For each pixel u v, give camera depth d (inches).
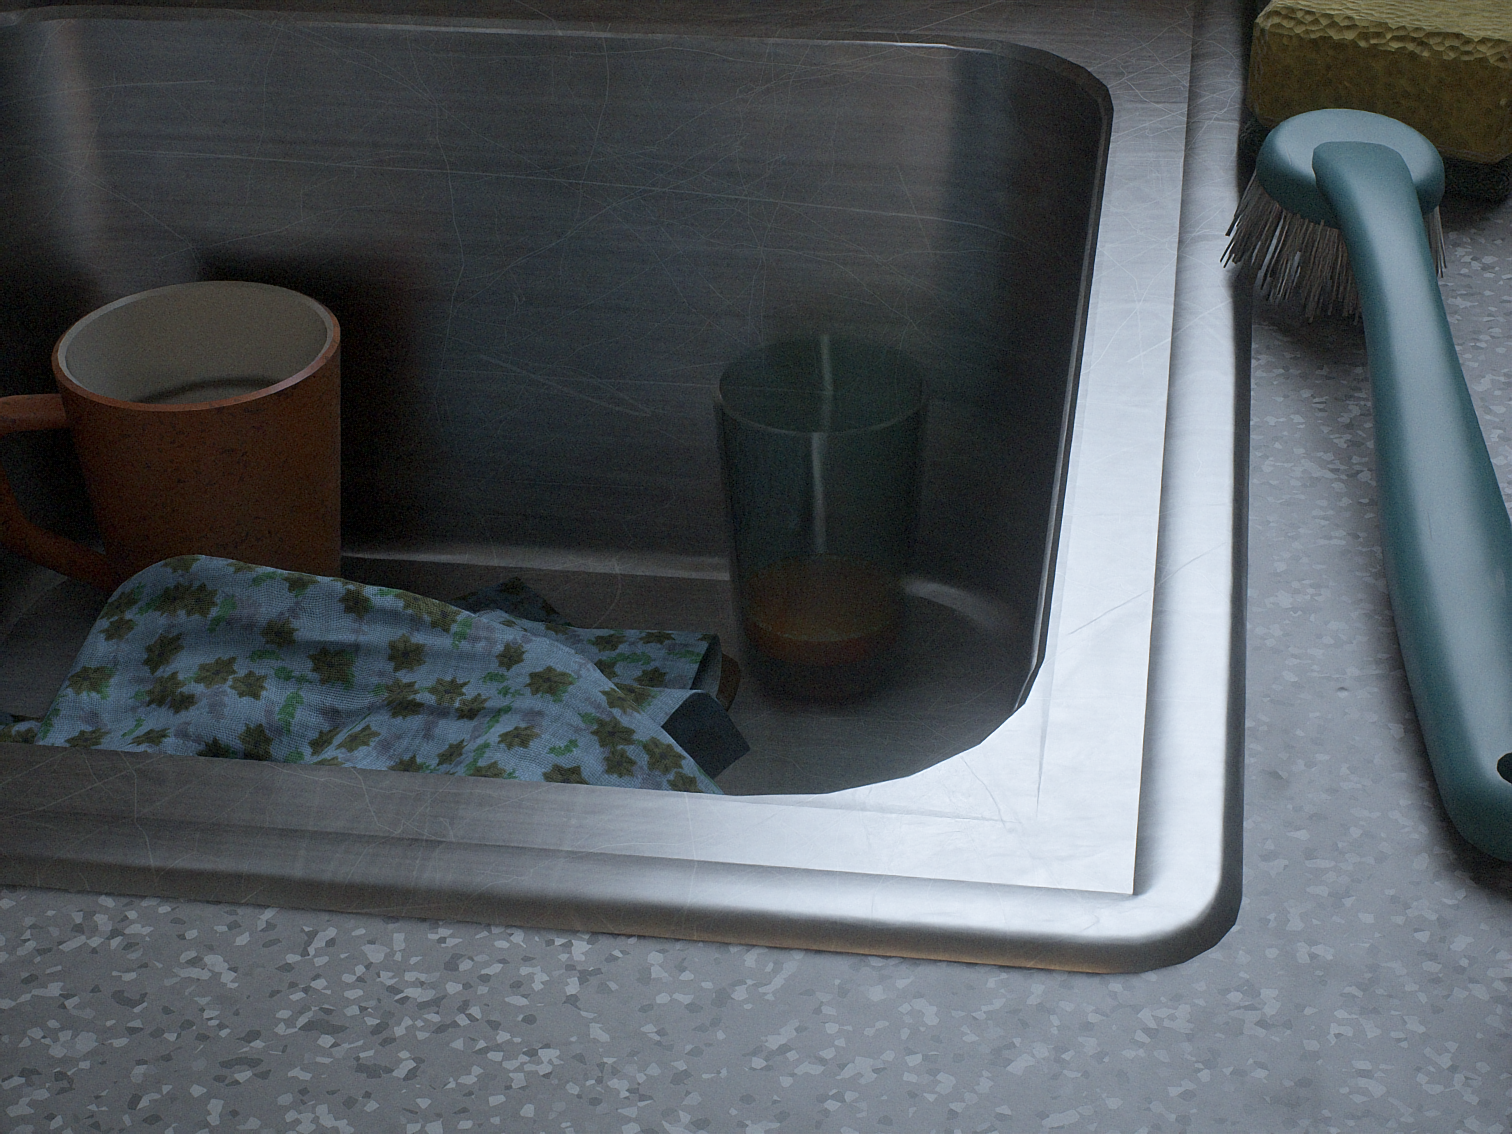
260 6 32.79
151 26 32.89
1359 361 24.90
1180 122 29.30
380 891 18.59
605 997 17.81
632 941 18.28
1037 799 19.33
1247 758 19.85
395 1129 16.83
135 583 29.96
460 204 33.31
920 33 31.63
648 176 32.79
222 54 32.92
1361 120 25.79
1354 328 25.44
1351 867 18.77
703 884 18.51
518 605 34.29
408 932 18.41
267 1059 17.39
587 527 35.02
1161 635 21.00
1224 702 20.19
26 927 18.54
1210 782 19.35
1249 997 17.68
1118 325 25.39
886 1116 16.83
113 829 19.17
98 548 35.60
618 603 34.37
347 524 35.54
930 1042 17.38
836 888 18.45
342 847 18.94
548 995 17.84
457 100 32.72
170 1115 16.98
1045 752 19.80
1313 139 25.50
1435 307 22.82
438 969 18.08
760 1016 17.62
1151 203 27.60
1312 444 23.65
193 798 19.56
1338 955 18.01
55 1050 17.50
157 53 33.04
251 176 33.56
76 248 34.13
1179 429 23.66
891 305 33.05
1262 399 24.34
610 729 27.49
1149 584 21.65
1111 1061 17.20
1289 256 25.42
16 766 19.93
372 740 27.88
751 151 32.45
